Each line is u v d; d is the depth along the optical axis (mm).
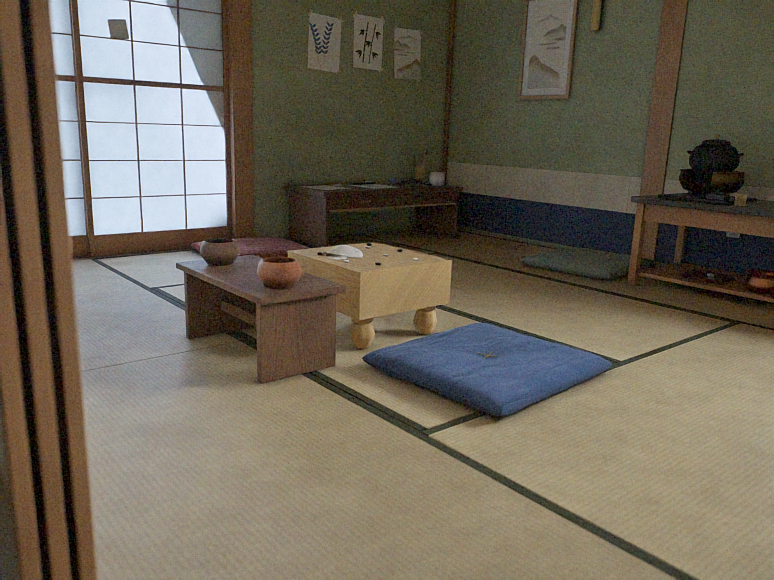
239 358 2260
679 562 1249
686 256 3982
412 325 2715
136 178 3929
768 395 2094
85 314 2708
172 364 2181
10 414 805
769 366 2367
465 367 2041
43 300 803
